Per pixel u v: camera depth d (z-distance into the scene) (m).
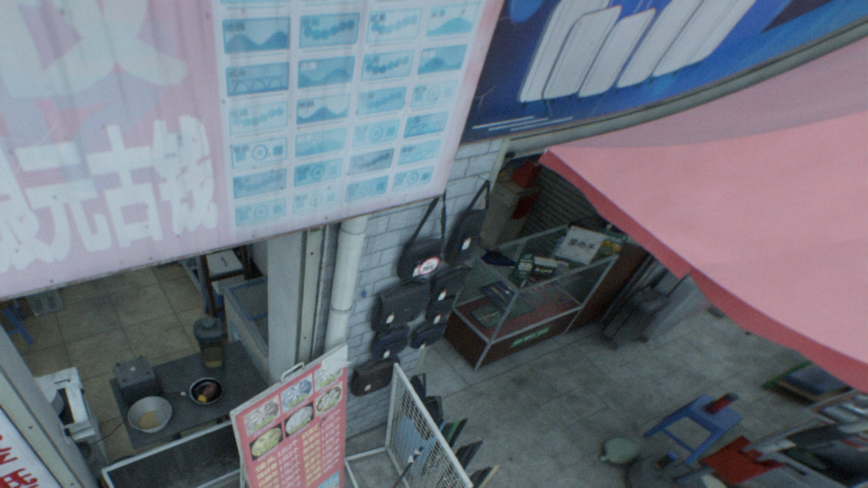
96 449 3.005
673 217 1.719
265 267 4.154
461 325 4.279
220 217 1.264
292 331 2.472
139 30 0.896
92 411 3.505
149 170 1.088
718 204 1.711
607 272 4.140
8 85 0.867
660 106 2.612
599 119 2.431
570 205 4.829
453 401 4.080
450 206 2.300
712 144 1.798
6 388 1.746
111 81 0.930
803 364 4.234
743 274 1.589
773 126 1.867
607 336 4.651
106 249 1.175
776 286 1.557
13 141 0.925
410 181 1.507
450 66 1.275
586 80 2.079
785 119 1.926
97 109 0.952
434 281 2.592
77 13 0.844
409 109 1.310
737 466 3.047
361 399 3.346
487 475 2.593
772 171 1.722
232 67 1.016
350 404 3.319
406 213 2.183
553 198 4.960
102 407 3.763
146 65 0.938
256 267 4.375
